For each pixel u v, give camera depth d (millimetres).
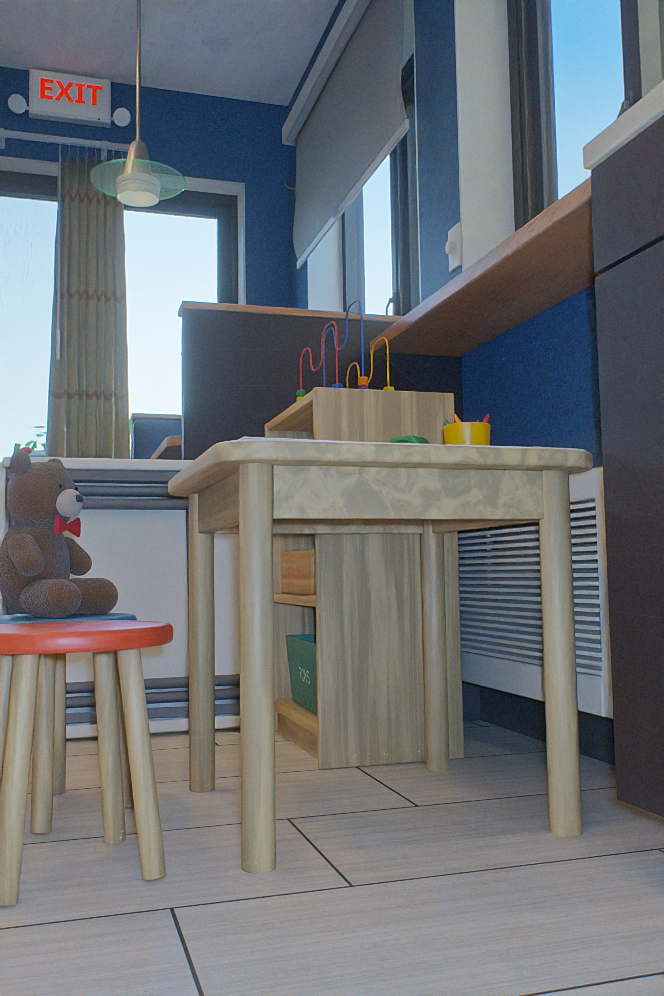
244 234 4001
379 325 2307
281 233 4053
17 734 970
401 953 814
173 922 896
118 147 3776
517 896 952
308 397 1691
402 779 1497
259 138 4062
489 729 1954
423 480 1153
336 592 1613
